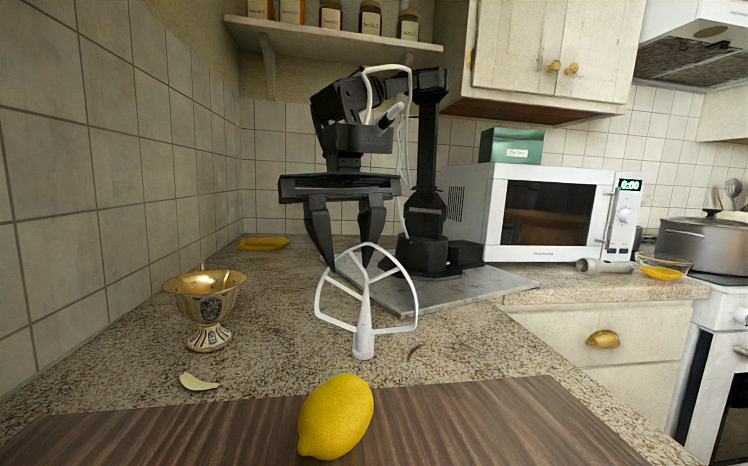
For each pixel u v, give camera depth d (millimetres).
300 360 363
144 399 289
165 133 558
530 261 854
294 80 1071
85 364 335
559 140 1295
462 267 745
